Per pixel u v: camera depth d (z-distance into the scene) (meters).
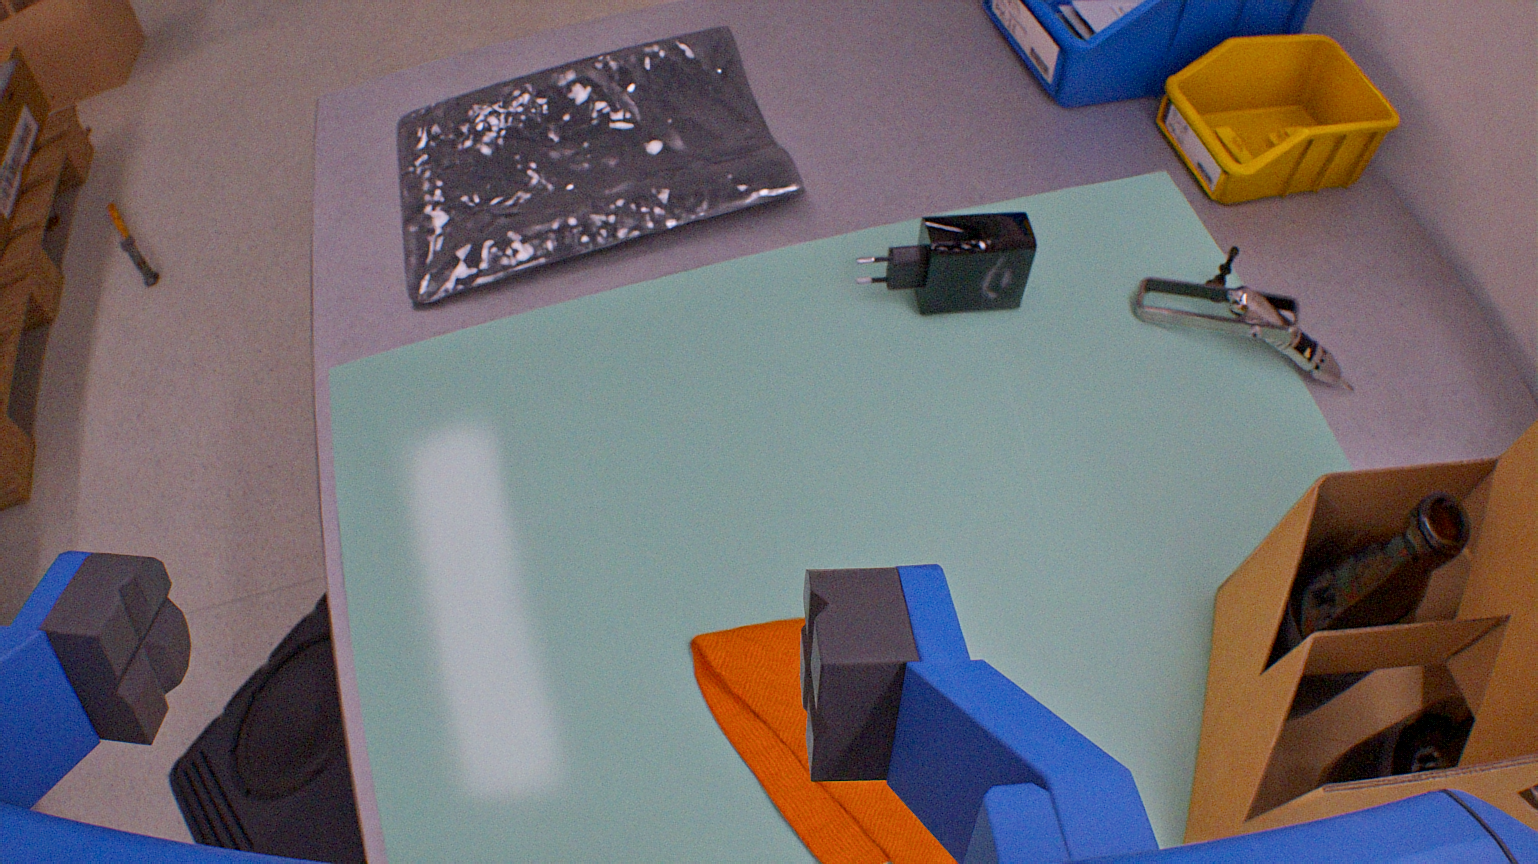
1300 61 0.651
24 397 1.563
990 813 0.076
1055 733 0.084
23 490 1.427
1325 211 0.639
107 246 1.751
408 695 0.478
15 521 1.426
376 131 0.693
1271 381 0.562
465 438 0.553
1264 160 0.594
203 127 1.921
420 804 0.449
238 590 1.365
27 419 1.536
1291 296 0.598
